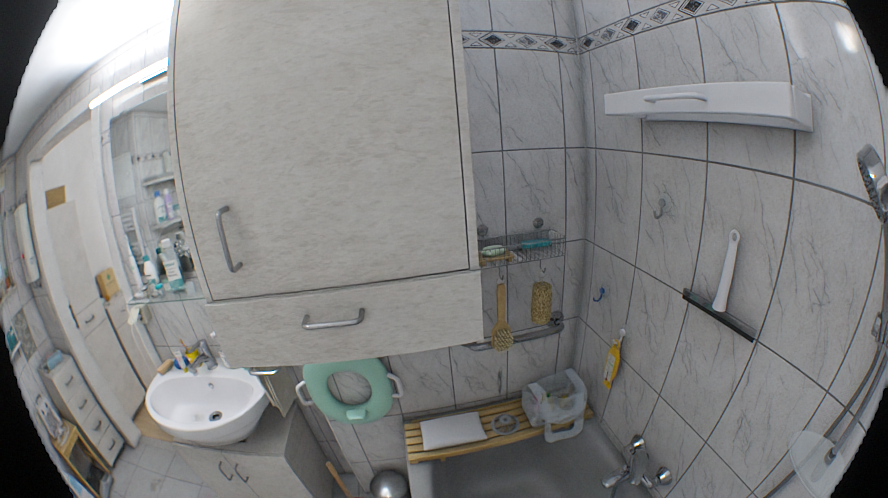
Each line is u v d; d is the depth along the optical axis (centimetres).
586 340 106.1
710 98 34.6
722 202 46.8
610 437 88.7
